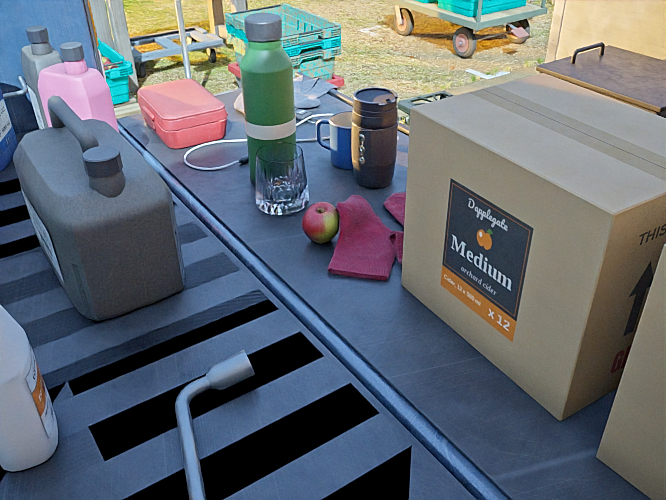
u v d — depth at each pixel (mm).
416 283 893
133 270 833
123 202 795
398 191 1161
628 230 598
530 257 681
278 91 1072
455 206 765
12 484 646
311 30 3665
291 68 1079
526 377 747
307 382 756
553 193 626
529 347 726
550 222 641
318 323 874
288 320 849
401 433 693
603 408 736
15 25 1277
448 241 799
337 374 766
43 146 891
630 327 699
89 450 679
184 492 636
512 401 746
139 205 802
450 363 799
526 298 706
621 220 582
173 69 4250
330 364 780
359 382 761
